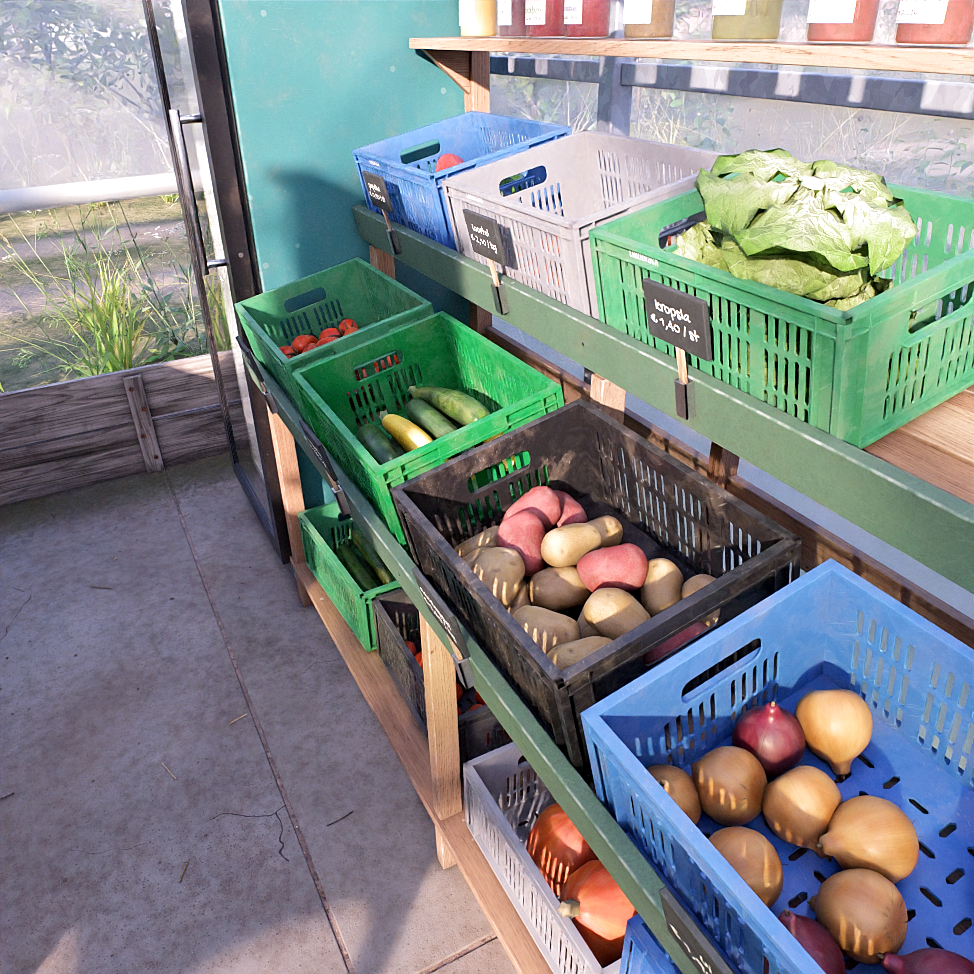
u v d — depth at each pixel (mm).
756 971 595
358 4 1614
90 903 1430
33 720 1818
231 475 2806
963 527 647
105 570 2324
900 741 765
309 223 1770
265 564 2340
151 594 2223
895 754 755
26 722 1813
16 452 2596
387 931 1383
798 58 853
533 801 1423
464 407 1287
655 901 663
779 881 639
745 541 869
